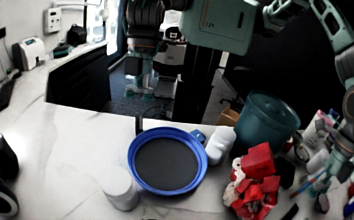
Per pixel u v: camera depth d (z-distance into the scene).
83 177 0.215
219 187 0.254
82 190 0.191
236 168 0.214
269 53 1.786
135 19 0.217
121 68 3.280
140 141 0.322
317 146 0.349
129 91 0.298
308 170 0.270
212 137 0.289
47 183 0.165
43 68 0.640
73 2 0.996
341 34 0.082
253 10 0.398
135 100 2.163
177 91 0.839
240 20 0.423
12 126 0.221
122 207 0.164
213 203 0.221
